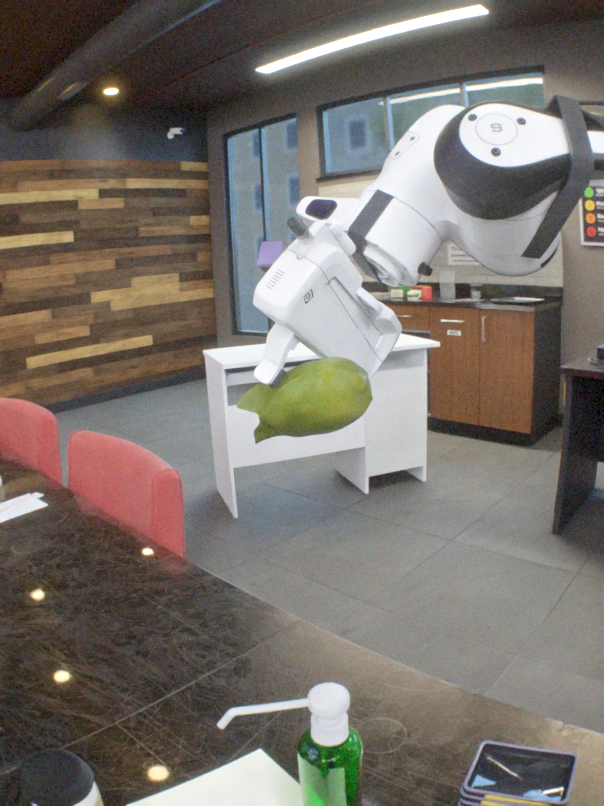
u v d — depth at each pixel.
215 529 2.662
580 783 0.396
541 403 3.561
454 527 2.540
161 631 0.719
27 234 4.590
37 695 0.564
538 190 0.363
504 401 3.550
